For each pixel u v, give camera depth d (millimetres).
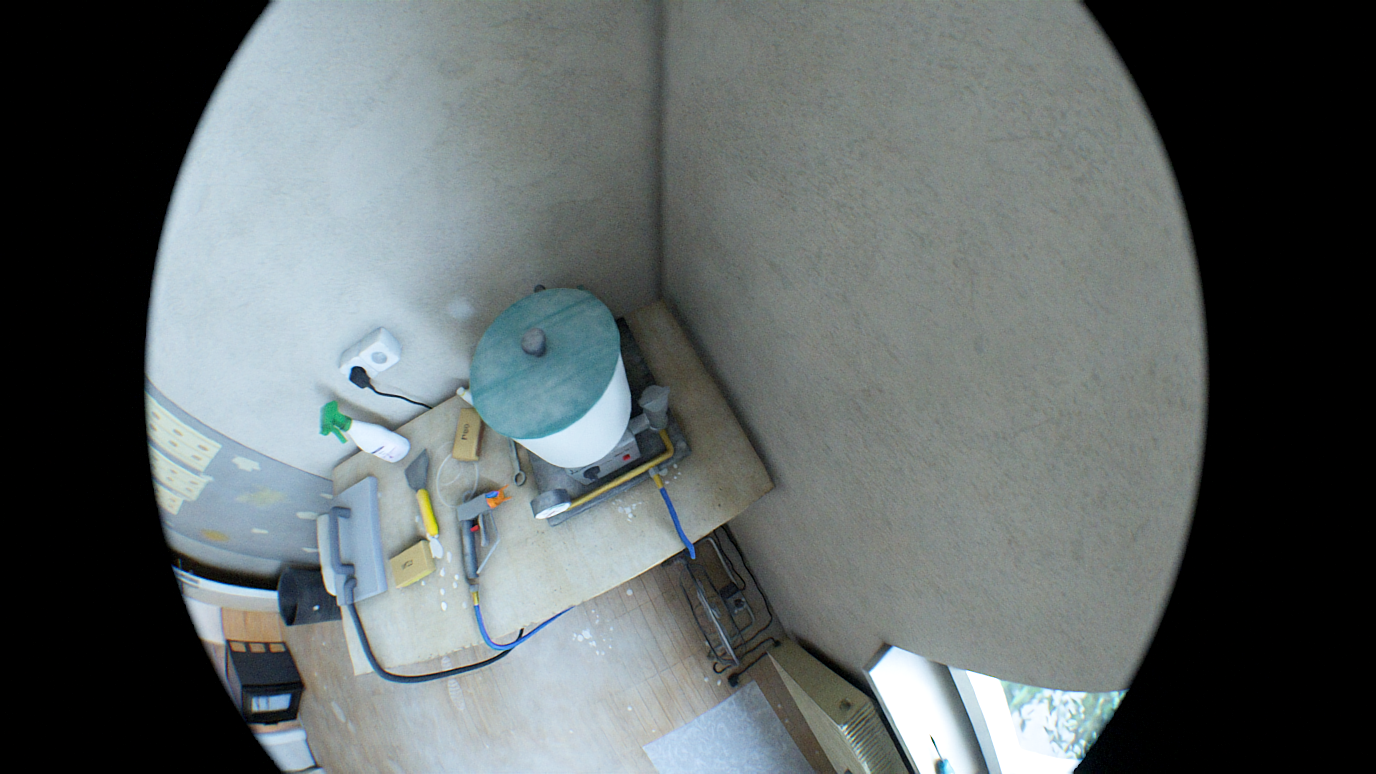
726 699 861
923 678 292
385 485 496
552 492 404
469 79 238
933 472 222
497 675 834
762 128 260
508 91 282
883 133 154
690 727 798
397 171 265
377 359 426
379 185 259
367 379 412
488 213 411
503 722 725
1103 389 63
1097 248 51
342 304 326
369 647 293
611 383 275
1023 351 117
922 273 179
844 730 360
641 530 513
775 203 301
